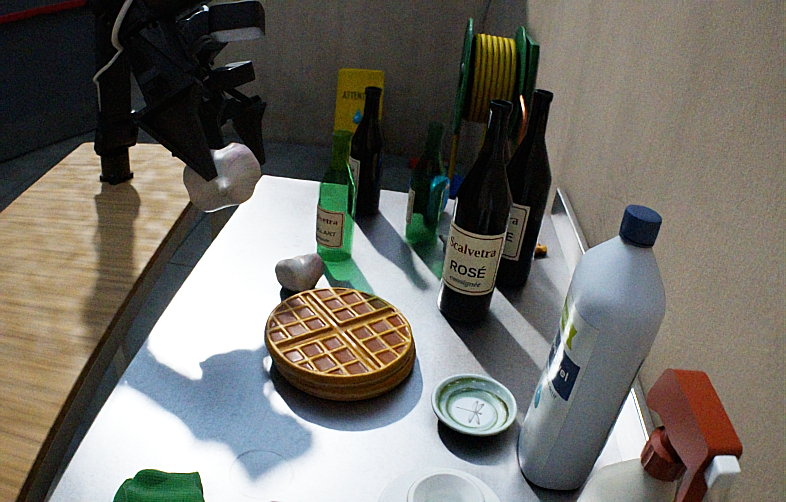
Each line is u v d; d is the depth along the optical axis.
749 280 0.405
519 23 1.903
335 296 0.727
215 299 0.757
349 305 0.713
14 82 3.081
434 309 0.794
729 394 0.408
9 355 0.573
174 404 0.581
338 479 0.527
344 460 0.549
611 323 0.426
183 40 0.448
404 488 0.423
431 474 0.415
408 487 0.424
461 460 0.563
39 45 3.131
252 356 0.668
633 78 0.734
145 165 1.097
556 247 0.996
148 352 0.646
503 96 1.600
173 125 0.437
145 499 0.433
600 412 0.473
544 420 0.508
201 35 0.448
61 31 3.235
